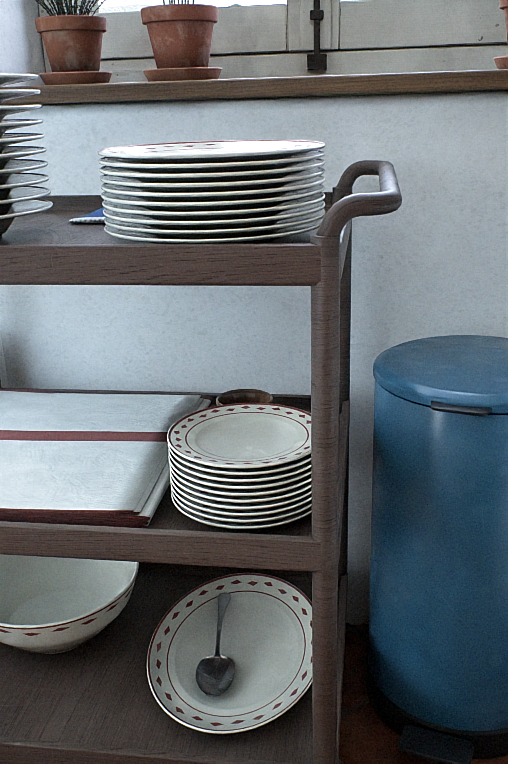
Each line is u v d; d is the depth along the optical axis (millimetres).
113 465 1062
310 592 1398
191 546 912
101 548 930
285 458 921
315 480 864
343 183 1179
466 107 1181
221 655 1207
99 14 1491
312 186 862
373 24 1429
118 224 895
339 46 1452
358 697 1329
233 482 929
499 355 1144
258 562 906
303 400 1318
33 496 1005
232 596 1364
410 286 1283
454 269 1264
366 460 1398
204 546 909
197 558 916
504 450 1026
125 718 1124
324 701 958
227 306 1339
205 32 1260
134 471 1043
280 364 1360
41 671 1223
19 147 1058
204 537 905
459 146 1201
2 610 1309
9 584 1349
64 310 1384
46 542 939
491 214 1228
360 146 1221
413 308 1295
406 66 1448
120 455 1087
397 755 1209
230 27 1465
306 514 952
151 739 1086
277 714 1083
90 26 1261
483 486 1046
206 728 1065
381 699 1263
